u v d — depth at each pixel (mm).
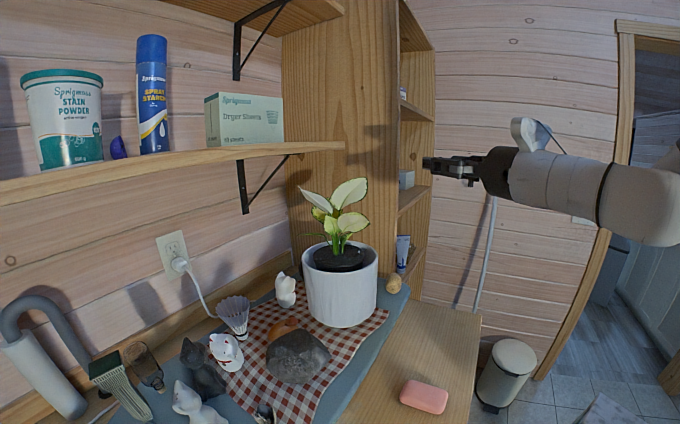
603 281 1574
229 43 499
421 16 908
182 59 406
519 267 1036
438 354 465
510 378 892
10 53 130
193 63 433
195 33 410
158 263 443
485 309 1178
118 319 350
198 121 488
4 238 165
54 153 159
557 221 898
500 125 916
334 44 579
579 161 192
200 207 537
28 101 126
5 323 140
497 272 1097
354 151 649
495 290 1123
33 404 163
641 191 125
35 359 166
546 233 935
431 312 607
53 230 238
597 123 702
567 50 670
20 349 149
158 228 439
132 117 348
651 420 579
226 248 621
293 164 762
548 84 761
